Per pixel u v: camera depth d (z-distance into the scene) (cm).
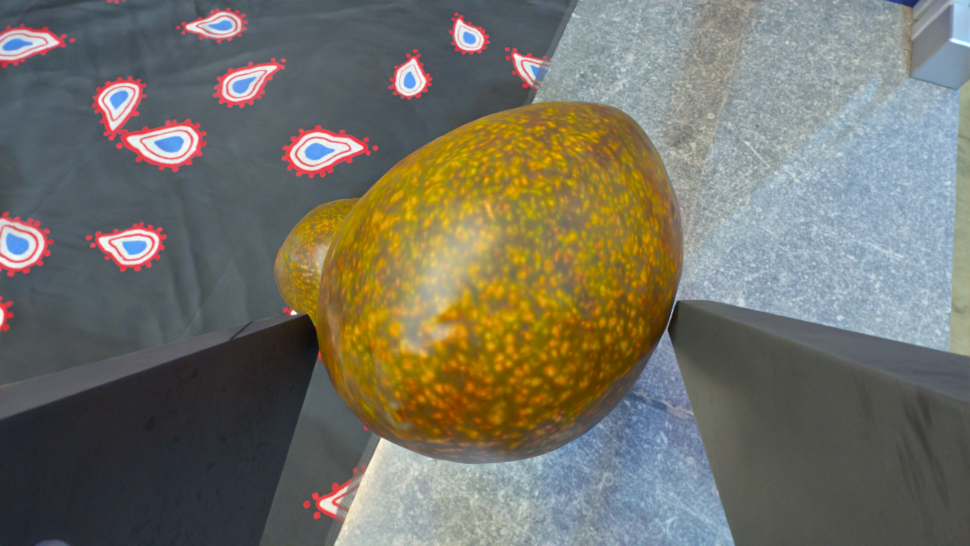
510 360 7.4
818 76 36.6
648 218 9.0
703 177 33.1
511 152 8.2
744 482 7.2
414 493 25.6
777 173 33.3
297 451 26.1
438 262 7.4
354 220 8.8
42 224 30.6
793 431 5.8
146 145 33.2
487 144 8.4
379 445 26.4
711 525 25.2
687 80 36.2
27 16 37.4
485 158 8.1
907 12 39.3
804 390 5.6
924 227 32.0
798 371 5.7
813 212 32.2
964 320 119.7
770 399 6.4
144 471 5.6
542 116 9.4
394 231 7.8
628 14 38.7
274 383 8.7
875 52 37.6
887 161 33.8
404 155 33.3
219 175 32.4
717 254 31.0
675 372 28.1
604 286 7.9
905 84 36.4
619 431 26.9
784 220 32.0
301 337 9.9
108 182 32.1
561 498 25.6
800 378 5.7
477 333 7.3
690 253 31.0
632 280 8.3
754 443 6.8
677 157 33.7
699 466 26.3
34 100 34.5
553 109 9.8
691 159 33.6
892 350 5.2
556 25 38.0
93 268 29.8
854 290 30.2
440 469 26.0
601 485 25.8
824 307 29.8
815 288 30.2
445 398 7.4
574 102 10.9
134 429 5.5
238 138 33.5
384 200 8.4
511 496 25.6
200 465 6.6
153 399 5.8
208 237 30.7
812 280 30.4
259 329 8.4
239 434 7.6
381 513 25.2
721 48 37.5
